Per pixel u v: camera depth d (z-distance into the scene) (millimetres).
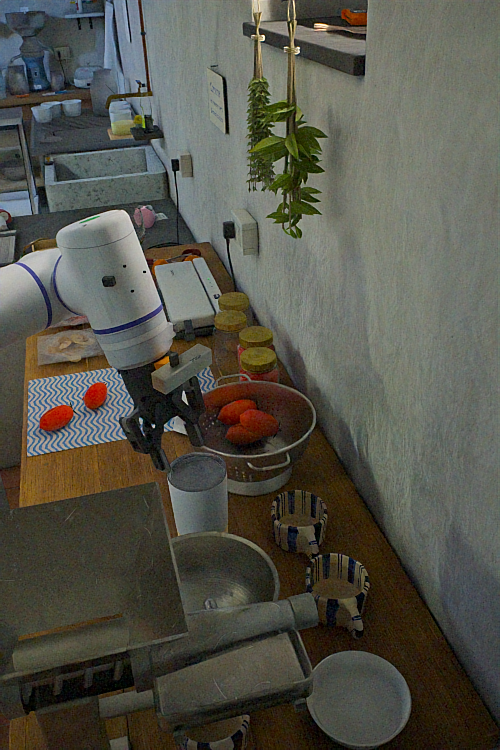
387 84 878
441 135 770
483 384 770
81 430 1440
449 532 919
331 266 1203
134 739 867
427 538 992
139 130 3169
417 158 832
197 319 1742
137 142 3648
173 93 2635
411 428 983
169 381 885
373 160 957
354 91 982
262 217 1614
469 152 722
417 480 993
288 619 735
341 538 1147
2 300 895
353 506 1211
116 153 3572
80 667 632
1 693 661
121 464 1340
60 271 926
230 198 1938
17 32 5066
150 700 759
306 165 1070
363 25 1288
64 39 5438
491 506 798
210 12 1801
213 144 2051
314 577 1044
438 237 814
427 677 922
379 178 947
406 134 850
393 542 1130
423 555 1017
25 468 1342
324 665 904
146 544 718
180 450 1370
